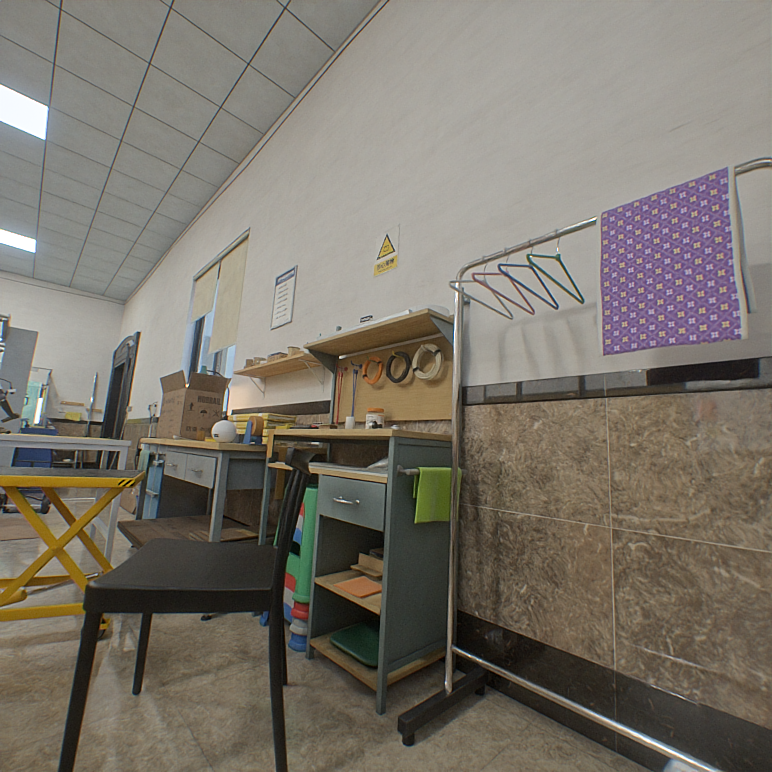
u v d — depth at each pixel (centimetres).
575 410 128.3
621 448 116.8
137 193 490.8
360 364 210.2
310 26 283.1
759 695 87.7
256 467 200.1
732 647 92.4
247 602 92.0
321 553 154.7
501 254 129.0
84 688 80.8
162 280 632.0
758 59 107.2
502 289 158.3
